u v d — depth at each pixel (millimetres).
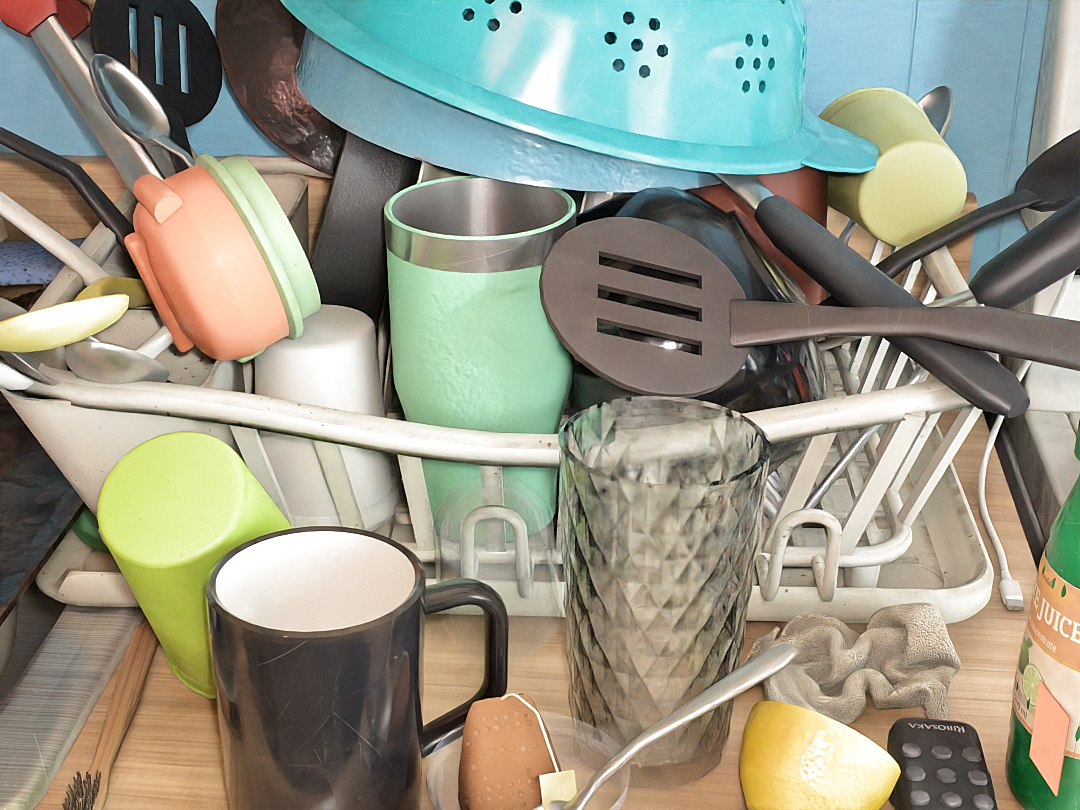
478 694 711
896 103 949
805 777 662
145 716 763
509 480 808
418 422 803
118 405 754
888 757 670
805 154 856
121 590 827
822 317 749
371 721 647
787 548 817
